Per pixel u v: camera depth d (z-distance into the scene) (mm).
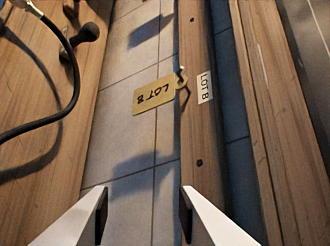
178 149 448
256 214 342
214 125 403
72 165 507
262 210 243
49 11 563
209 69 458
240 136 402
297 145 322
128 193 458
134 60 622
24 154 433
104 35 707
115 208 458
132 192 455
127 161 492
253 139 277
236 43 347
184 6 575
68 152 507
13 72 455
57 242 94
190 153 402
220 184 357
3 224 379
